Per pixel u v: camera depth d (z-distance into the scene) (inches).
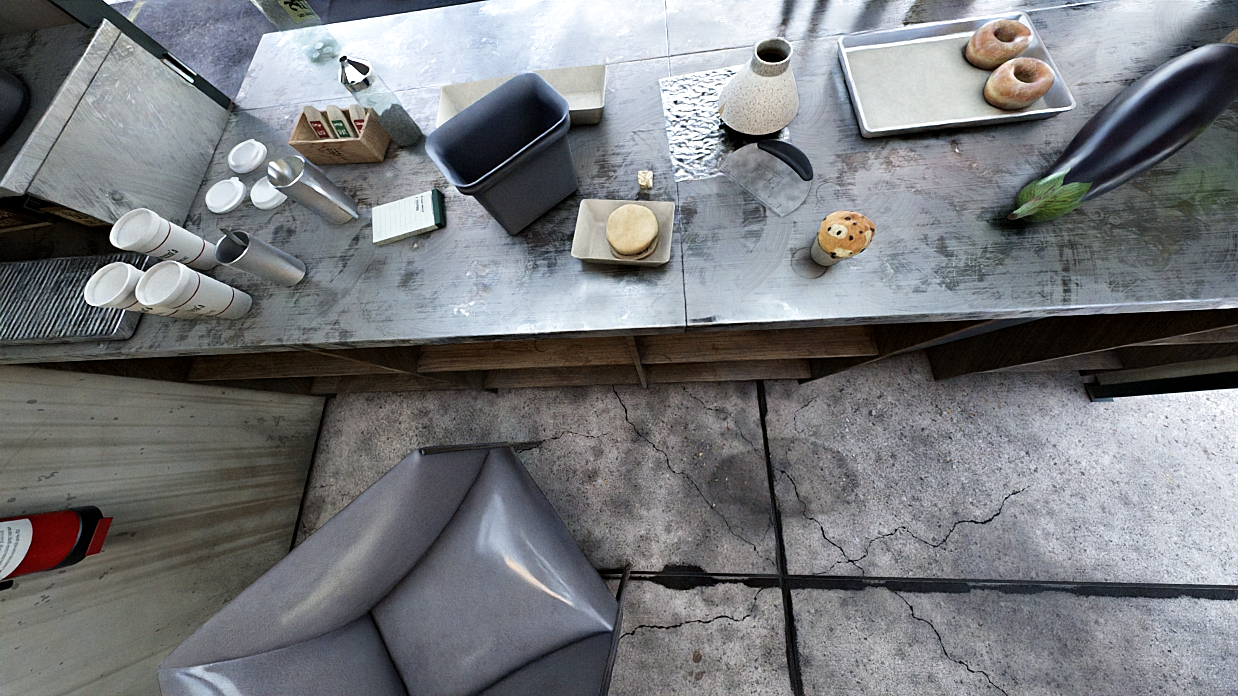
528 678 26.61
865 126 19.98
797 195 19.94
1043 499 44.54
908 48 22.13
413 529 28.14
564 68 22.99
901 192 19.48
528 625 30.23
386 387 54.04
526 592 31.02
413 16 29.08
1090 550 42.52
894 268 18.25
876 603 43.32
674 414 52.68
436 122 22.80
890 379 50.75
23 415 30.58
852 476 47.62
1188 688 38.13
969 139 19.97
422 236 22.28
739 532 47.20
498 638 29.77
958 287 17.60
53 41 21.38
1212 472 43.43
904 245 18.56
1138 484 43.90
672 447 51.34
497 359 37.14
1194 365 38.27
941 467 46.81
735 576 45.97
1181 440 44.74
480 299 20.46
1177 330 26.56
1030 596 41.88
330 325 21.09
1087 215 17.94
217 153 26.79
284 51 29.64
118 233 20.48
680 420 52.33
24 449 30.57
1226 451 43.89
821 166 20.53
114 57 21.98
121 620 35.65
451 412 56.67
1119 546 42.33
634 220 18.50
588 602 31.98
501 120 18.43
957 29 21.80
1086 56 20.72
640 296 19.39
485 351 37.57
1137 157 15.31
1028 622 41.20
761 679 42.41
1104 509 43.54
